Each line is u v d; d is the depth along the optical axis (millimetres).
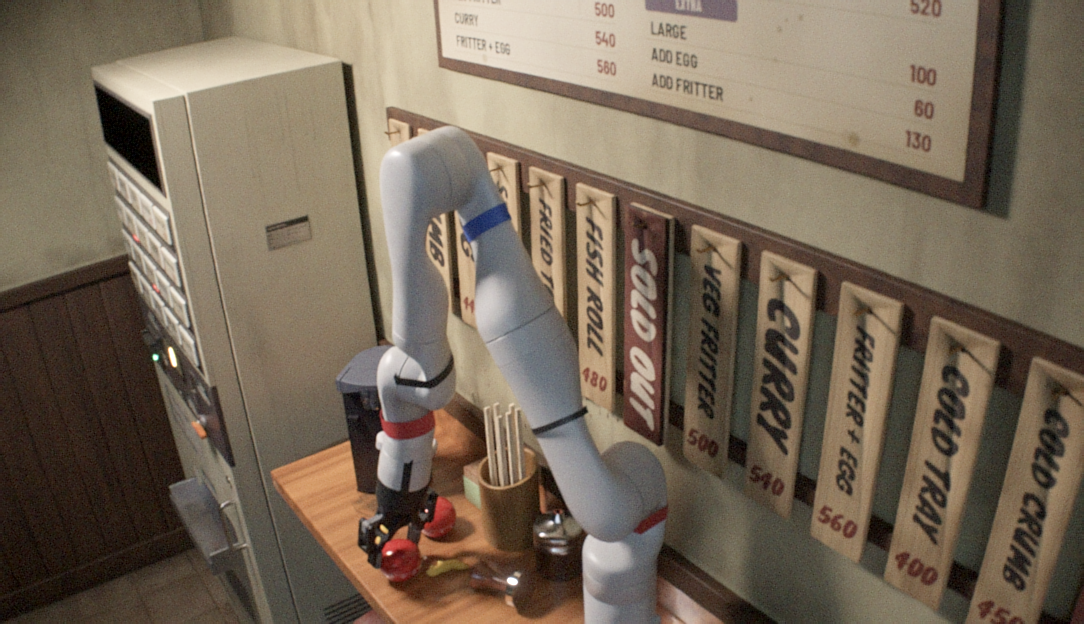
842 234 887
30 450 2482
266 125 1616
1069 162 667
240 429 1788
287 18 1878
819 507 979
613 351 1220
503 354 1037
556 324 1041
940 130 744
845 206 873
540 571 1396
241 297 1698
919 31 729
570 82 1142
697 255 1033
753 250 971
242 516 1865
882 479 934
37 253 2329
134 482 2722
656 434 1173
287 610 1999
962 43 699
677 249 1071
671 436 1217
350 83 1707
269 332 1758
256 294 1715
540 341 1026
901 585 907
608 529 1045
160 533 2831
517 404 1539
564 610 1331
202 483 2259
